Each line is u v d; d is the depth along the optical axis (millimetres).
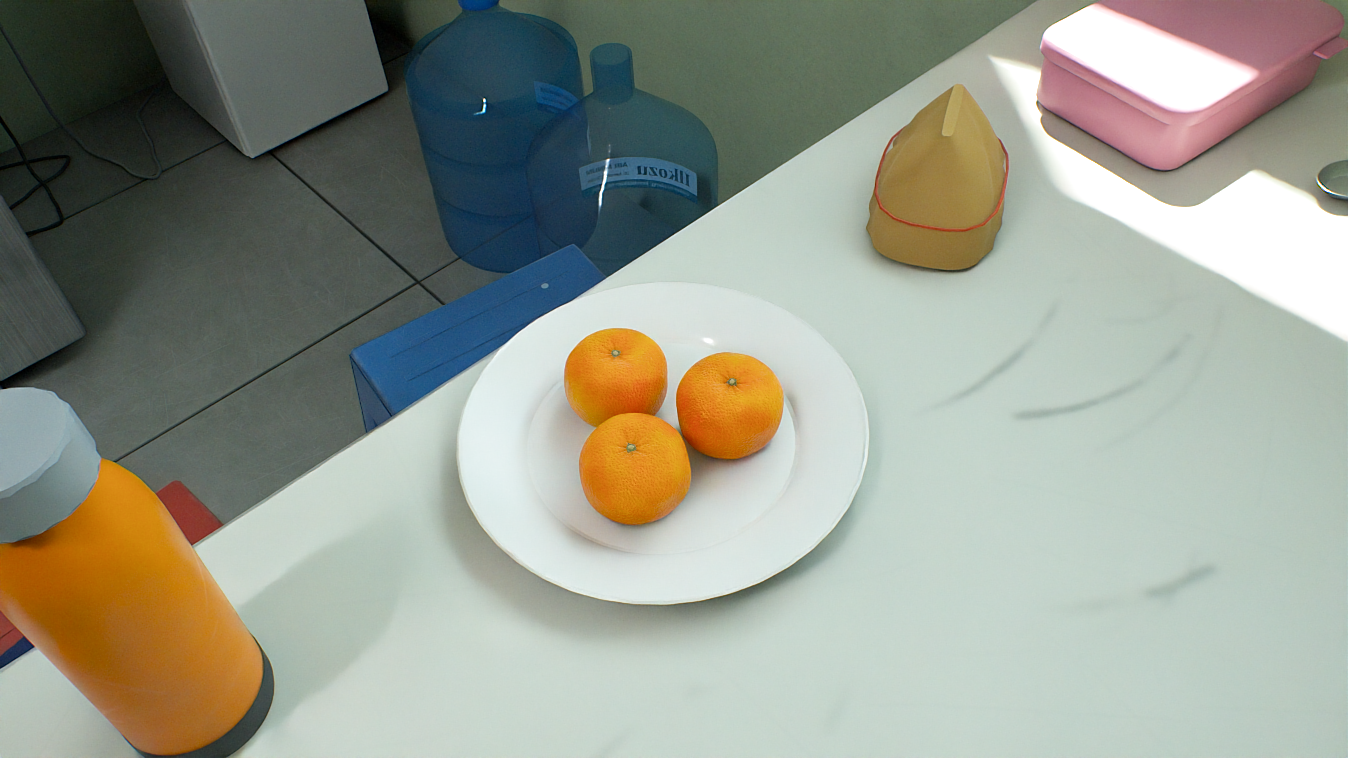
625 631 586
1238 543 604
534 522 619
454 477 658
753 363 641
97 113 2229
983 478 640
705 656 575
